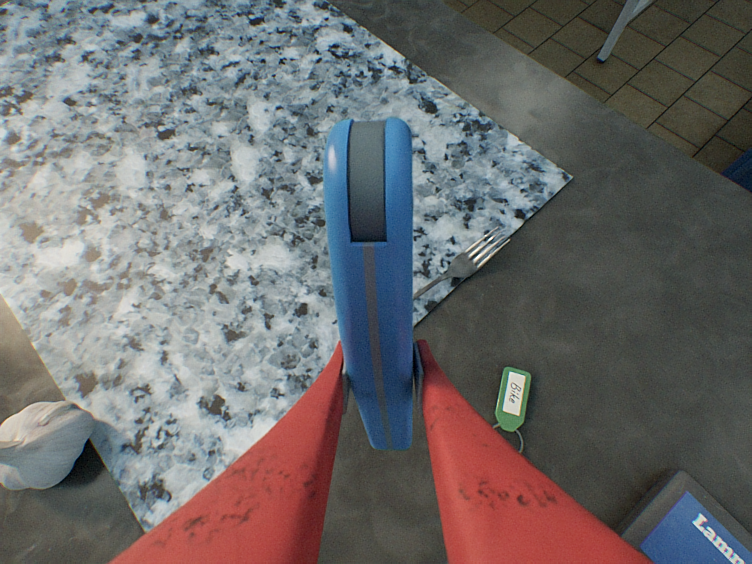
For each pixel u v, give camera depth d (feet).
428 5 1.696
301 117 1.468
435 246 1.250
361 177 0.286
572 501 0.232
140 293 1.217
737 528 0.910
